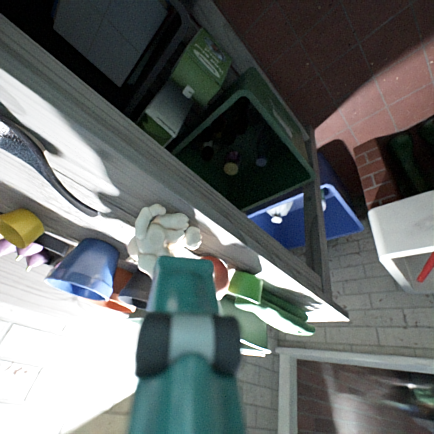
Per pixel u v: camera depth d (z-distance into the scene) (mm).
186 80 669
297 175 883
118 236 446
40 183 348
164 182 298
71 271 408
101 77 895
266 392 1071
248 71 793
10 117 252
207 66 678
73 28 736
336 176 1232
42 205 405
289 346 1196
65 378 598
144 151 335
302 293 495
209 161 1201
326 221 1358
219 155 1178
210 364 52
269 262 410
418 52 800
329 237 1295
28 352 567
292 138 812
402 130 1022
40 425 541
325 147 1163
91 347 658
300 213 1532
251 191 1058
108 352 683
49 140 269
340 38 812
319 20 785
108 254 468
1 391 517
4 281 551
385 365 913
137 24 695
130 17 684
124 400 673
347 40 812
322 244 694
